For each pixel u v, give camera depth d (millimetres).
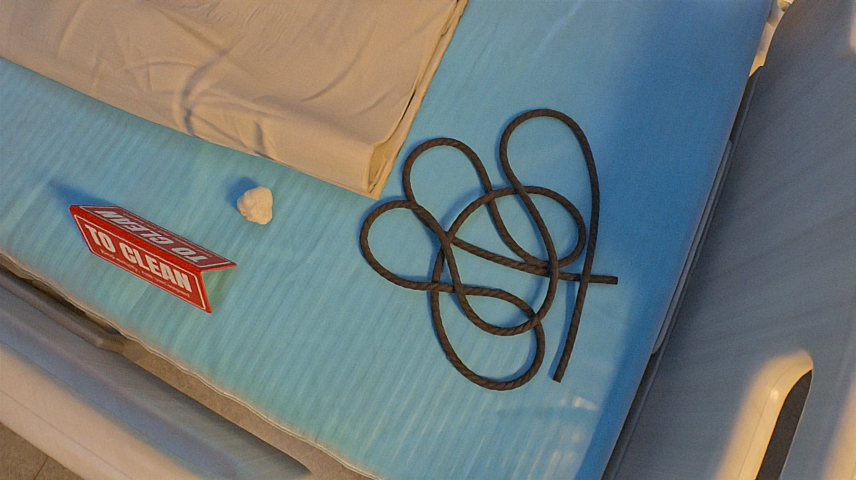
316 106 711
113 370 594
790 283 502
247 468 508
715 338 603
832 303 425
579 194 702
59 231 680
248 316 652
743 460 477
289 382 631
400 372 636
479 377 627
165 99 662
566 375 636
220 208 693
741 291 595
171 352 646
